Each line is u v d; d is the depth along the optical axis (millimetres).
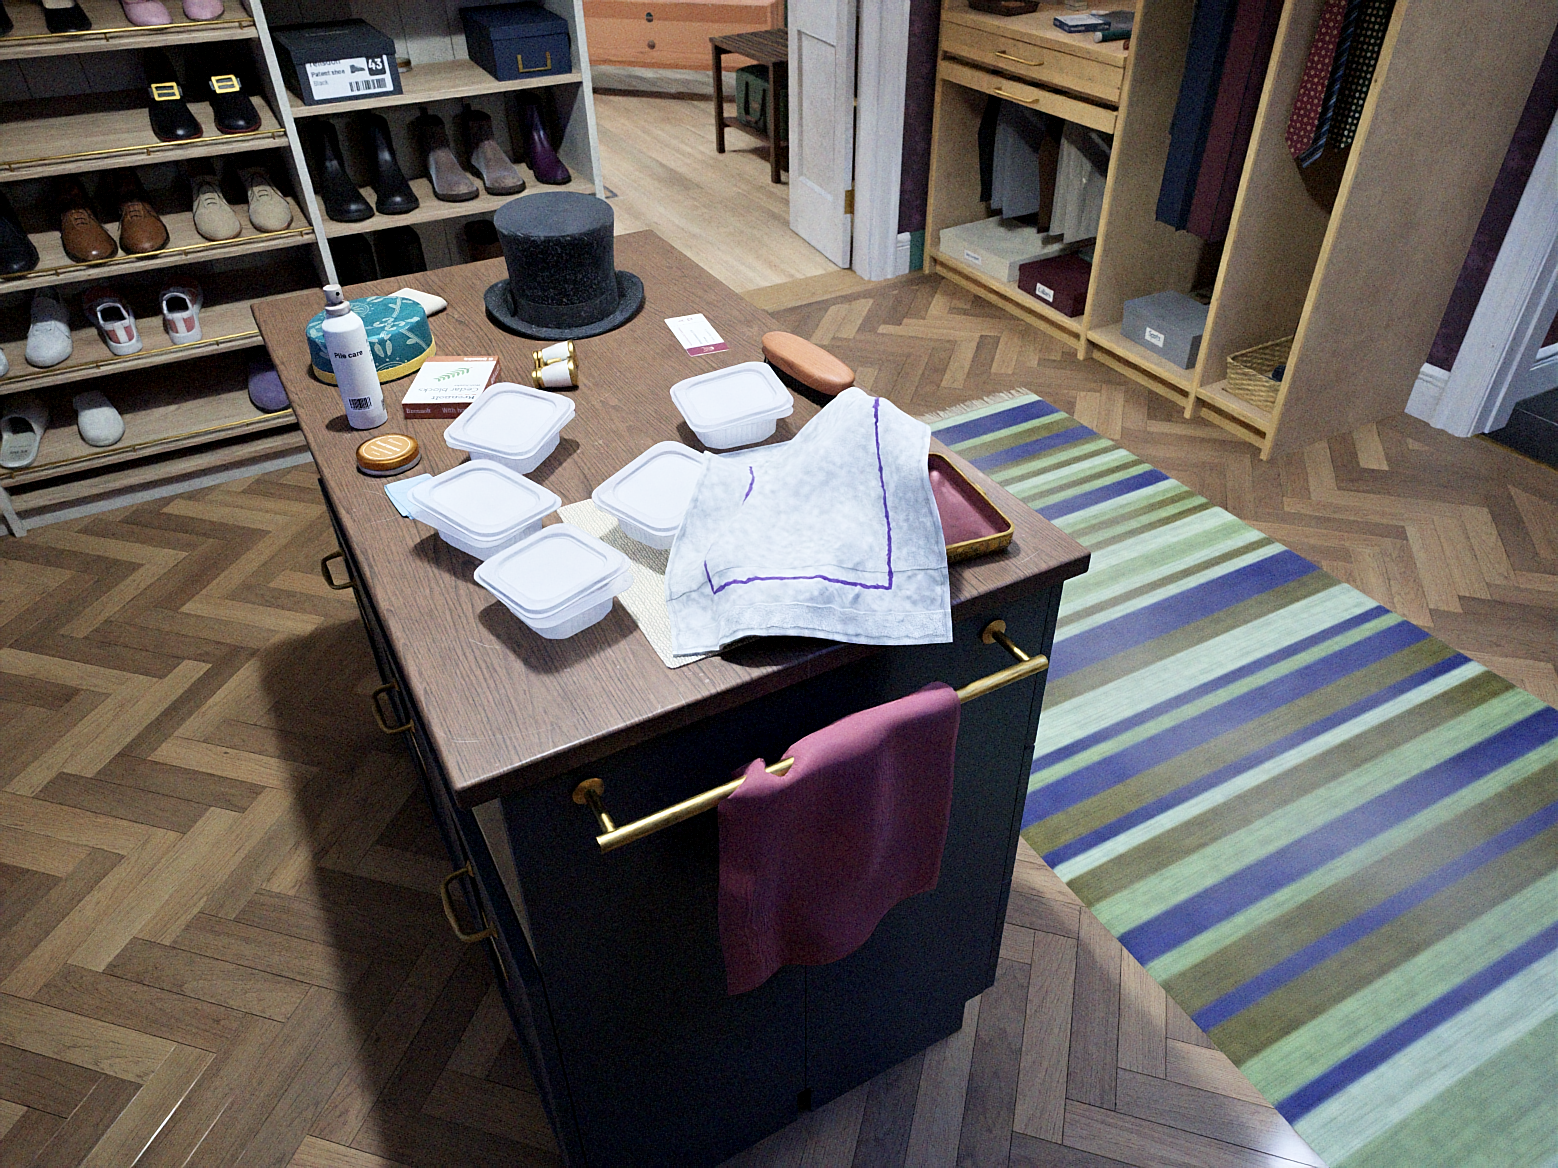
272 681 2394
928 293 4064
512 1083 1657
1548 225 2787
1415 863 1950
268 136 2686
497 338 1649
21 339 2801
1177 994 1751
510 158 3279
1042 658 1146
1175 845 1987
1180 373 3280
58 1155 1593
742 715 1073
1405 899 1890
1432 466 3020
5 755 2232
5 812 2111
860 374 3541
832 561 1075
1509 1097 1618
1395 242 2816
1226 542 2742
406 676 1044
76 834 2063
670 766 1061
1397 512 2844
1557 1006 1731
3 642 2519
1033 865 1961
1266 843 1988
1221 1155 1558
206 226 2752
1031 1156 1559
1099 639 2450
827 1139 1582
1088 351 3587
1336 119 2834
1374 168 2623
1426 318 3067
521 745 963
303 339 1655
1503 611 2514
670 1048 1328
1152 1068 1659
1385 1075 1644
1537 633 2451
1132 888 1913
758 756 1118
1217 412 3215
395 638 1085
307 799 2119
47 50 2392
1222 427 3216
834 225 4220
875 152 3900
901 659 1148
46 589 2678
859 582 1084
